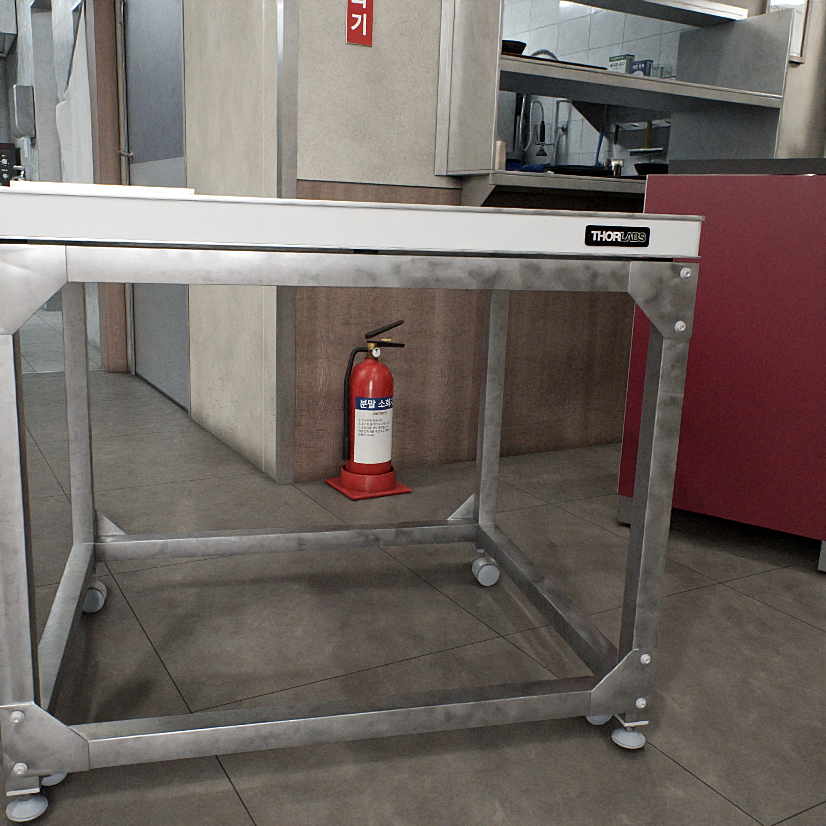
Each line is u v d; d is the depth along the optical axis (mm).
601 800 1211
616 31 5095
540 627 1719
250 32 2497
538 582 1650
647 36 4892
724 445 2099
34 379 3957
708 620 1778
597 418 3124
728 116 3104
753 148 3024
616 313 3065
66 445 2893
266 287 2542
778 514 2049
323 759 1278
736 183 1992
